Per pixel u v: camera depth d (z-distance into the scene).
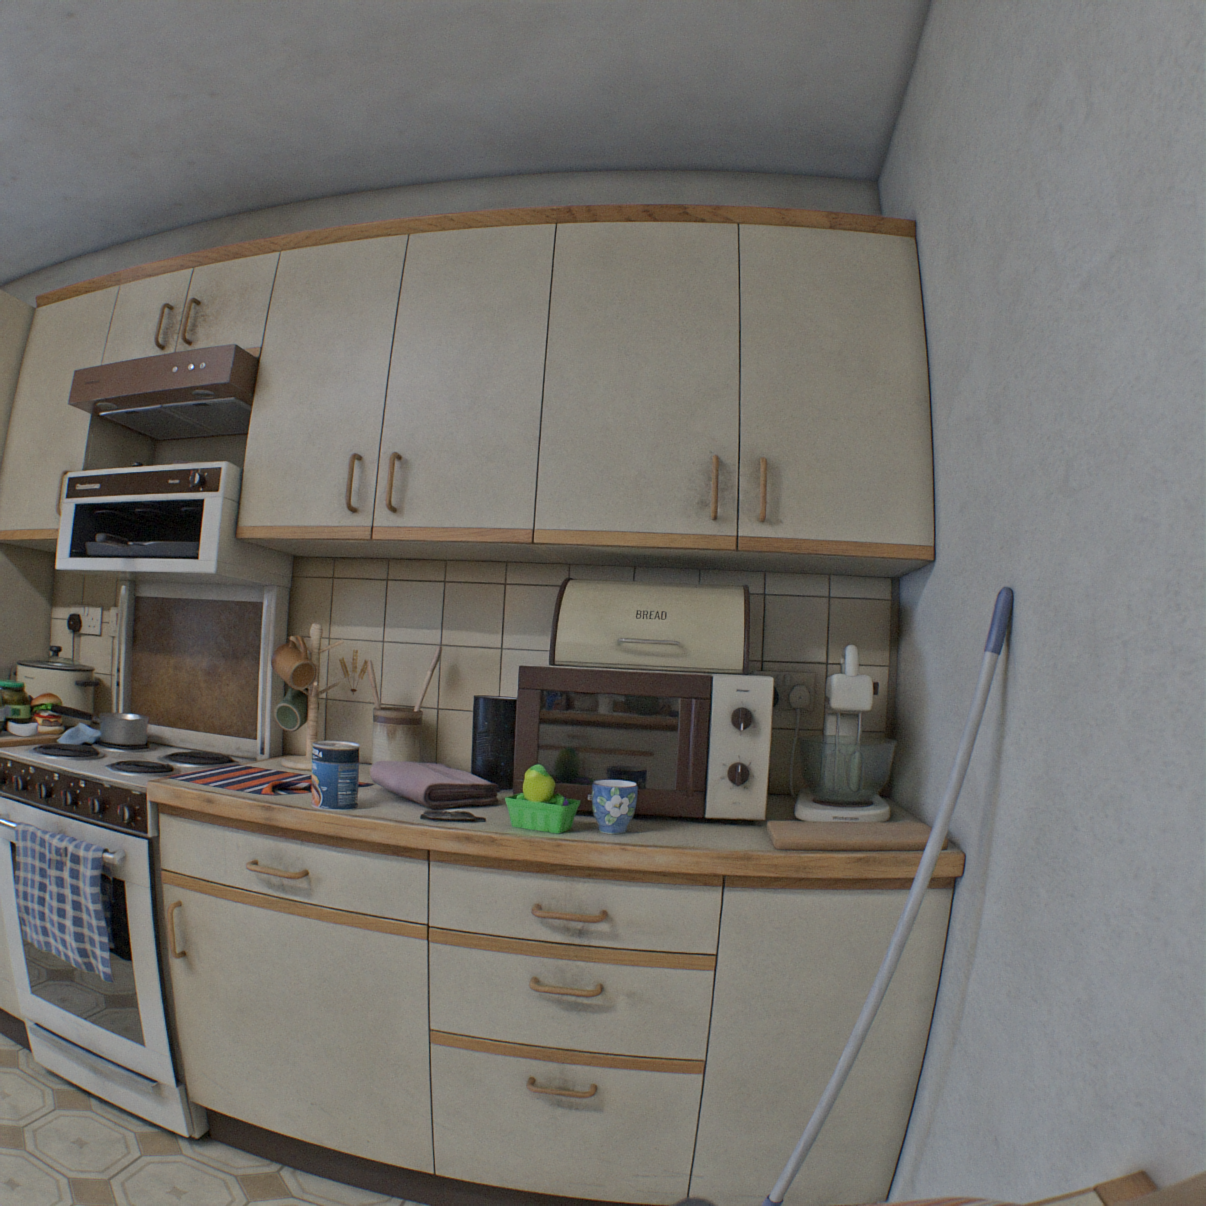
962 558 1.339
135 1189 1.122
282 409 1.722
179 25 1.215
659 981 1.280
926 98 1.324
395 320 1.702
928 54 1.245
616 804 1.337
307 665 1.780
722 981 1.266
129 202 1.964
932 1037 1.192
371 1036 1.337
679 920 1.283
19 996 1.421
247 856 1.390
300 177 1.981
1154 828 0.615
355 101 1.641
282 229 2.123
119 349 1.812
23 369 1.870
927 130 1.359
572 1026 1.292
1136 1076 0.525
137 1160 1.237
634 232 1.642
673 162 1.934
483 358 1.665
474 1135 1.299
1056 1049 0.719
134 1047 1.366
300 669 1.769
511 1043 1.304
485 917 1.325
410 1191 1.365
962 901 1.177
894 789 1.752
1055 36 0.679
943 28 1.112
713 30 1.374
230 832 1.398
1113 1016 0.610
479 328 1.671
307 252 1.748
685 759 1.467
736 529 1.574
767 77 1.521
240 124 1.672
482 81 1.594
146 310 1.808
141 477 1.690
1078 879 0.769
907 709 1.694
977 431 1.245
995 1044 0.908
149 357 1.668
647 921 1.290
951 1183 0.905
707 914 1.278
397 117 1.728
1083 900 0.746
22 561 1.989
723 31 1.374
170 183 1.904
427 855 1.344
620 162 1.951
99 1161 1.170
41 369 1.857
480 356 1.666
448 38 1.423
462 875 1.335
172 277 1.804
